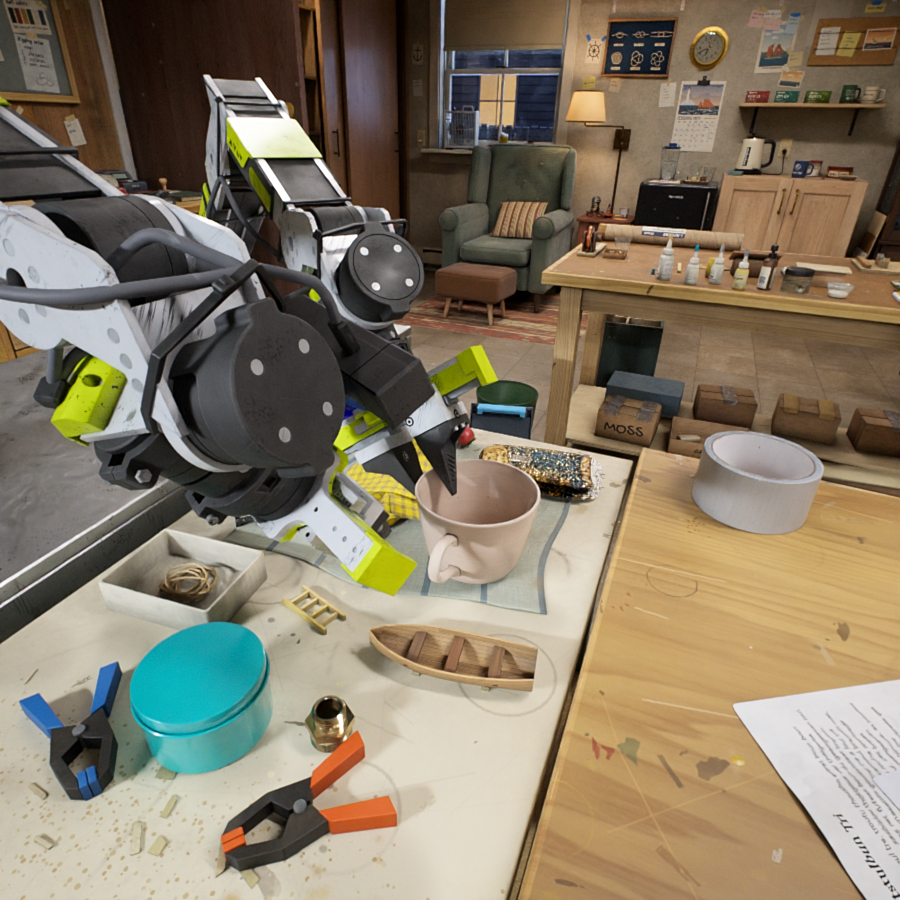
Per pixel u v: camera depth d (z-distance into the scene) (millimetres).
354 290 436
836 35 3579
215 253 228
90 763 353
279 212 526
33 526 528
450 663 408
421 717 386
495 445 670
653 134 4174
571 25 4067
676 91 4015
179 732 328
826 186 3556
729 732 359
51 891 294
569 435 2060
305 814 318
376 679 412
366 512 343
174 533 510
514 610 474
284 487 313
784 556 511
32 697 377
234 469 257
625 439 2015
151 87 2443
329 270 456
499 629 455
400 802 337
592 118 3898
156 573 499
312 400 247
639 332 2454
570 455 651
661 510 569
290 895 295
